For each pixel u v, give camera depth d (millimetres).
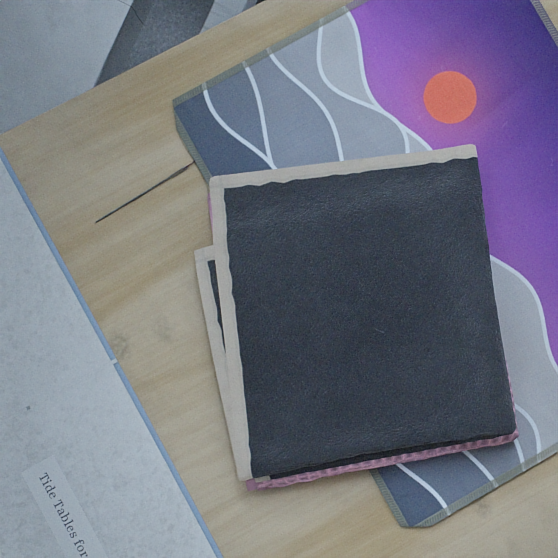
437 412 745
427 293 752
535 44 787
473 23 788
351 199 763
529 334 770
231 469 760
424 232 756
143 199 774
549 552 759
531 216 777
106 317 767
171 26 1706
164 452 759
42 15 1220
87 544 752
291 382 747
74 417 759
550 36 788
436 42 786
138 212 773
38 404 760
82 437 758
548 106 784
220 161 776
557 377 768
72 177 775
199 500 757
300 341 748
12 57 1216
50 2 1222
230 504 758
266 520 757
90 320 766
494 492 762
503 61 786
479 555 758
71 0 1223
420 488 759
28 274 767
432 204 757
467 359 747
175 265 771
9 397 760
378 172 768
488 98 783
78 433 758
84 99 779
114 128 778
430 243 755
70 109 779
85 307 767
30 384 761
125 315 767
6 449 757
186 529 754
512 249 775
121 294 768
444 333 750
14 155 775
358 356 748
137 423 760
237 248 753
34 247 769
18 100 1212
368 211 757
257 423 745
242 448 743
